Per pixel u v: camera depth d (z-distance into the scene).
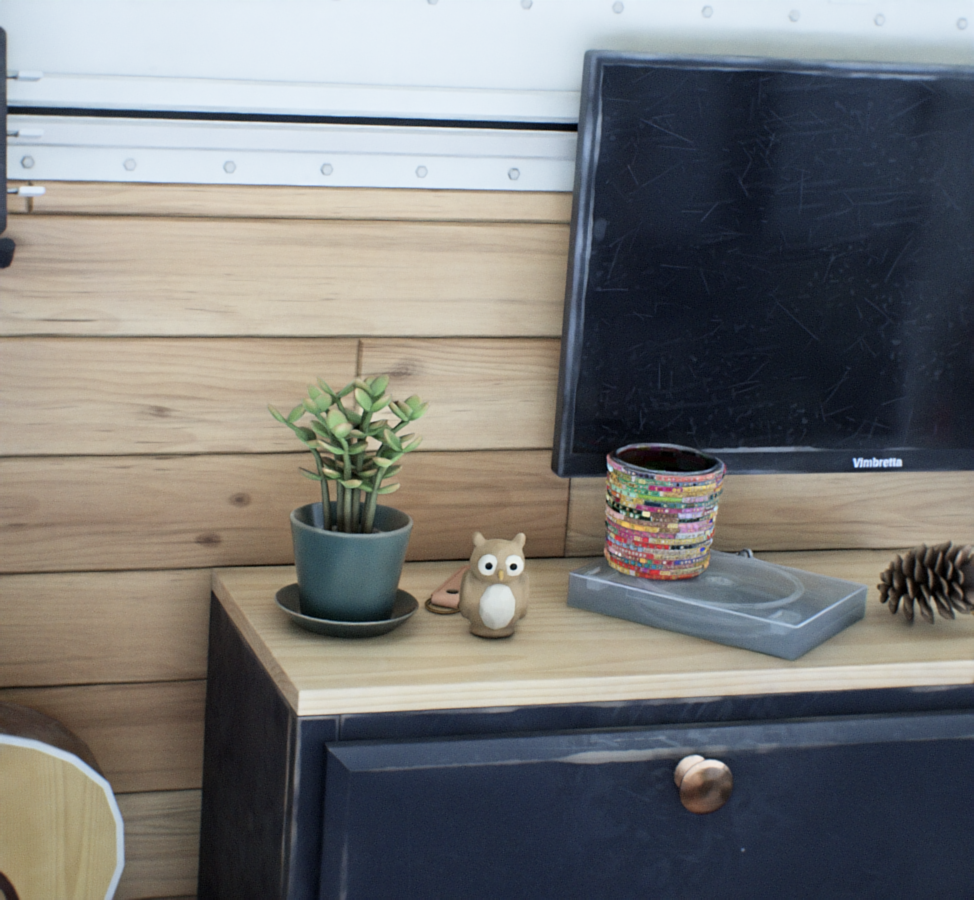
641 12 1.909
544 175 1.918
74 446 1.856
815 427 1.967
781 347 1.940
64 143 1.792
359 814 1.671
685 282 1.900
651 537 1.859
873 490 2.080
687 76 1.858
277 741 1.715
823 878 1.801
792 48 1.956
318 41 1.836
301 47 1.833
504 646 1.777
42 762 1.768
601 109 1.843
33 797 1.771
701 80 1.862
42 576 1.875
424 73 1.867
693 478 1.845
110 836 1.795
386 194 1.882
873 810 1.800
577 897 1.741
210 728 1.923
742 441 1.950
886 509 2.089
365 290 1.896
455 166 1.893
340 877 1.680
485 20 1.871
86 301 1.831
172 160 1.824
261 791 1.763
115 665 1.910
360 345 1.908
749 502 2.046
